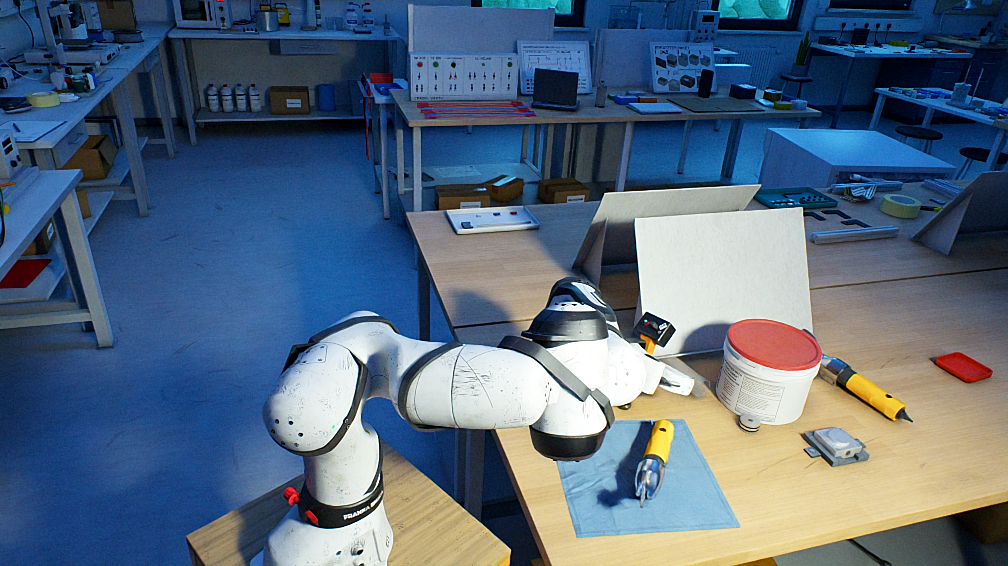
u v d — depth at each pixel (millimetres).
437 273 1865
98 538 2045
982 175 2006
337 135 6071
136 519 2116
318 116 5938
